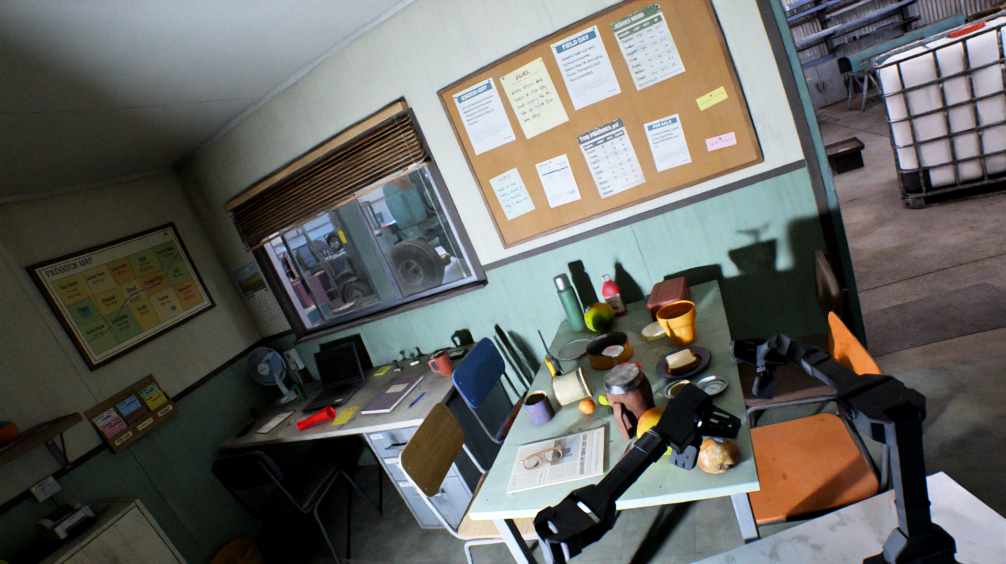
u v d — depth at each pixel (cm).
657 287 206.4
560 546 71.0
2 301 194.7
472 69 212.3
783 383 166.2
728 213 199.4
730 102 183.3
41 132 163.0
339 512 283.2
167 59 158.1
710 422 88.2
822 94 924.1
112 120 182.4
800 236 192.7
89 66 138.0
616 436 136.2
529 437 154.4
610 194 211.6
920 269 263.5
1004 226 264.1
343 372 275.8
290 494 235.9
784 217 192.4
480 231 238.8
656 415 119.1
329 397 264.5
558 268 232.7
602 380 170.0
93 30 122.5
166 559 190.6
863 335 197.0
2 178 184.7
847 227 365.0
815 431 137.6
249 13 155.9
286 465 304.0
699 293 203.0
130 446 223.1
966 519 81.5
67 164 202.0
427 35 212.9
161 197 278.5
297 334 304.5
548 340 248.1
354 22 208.5
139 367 239.6
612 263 223.5
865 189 422.7
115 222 248.7
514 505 125.1
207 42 161.0
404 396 228.4
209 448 260.9
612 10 184.6
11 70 123.0
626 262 221.2
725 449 105.0
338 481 321.7
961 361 186.3
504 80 208.5
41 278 208.8
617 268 223.5
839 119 763.3
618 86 194.8
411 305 260.7
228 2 142.5
